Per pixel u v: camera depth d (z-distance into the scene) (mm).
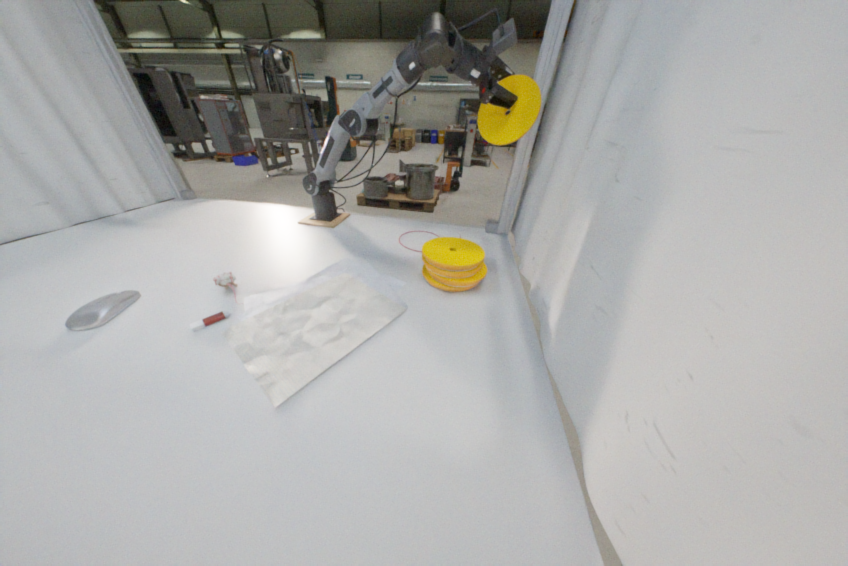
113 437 295
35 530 229
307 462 280
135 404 328
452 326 471
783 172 147
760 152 159
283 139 4631
